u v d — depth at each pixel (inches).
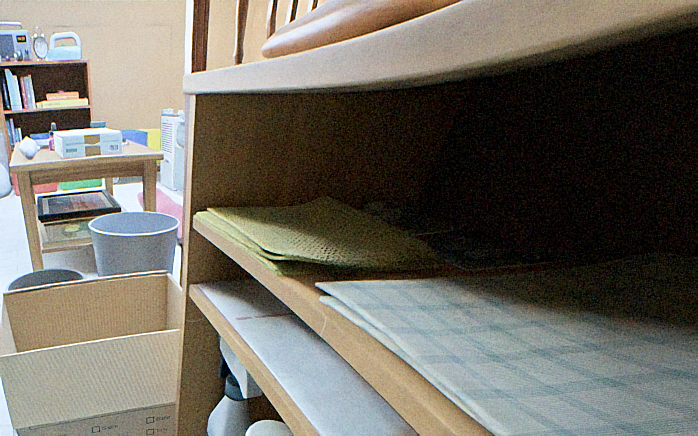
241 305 16.03
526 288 9.69
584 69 11.90
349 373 12.48
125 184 107.09
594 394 6.39
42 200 66.86
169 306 32.39
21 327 31.58
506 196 13.69
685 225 10.60
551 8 3.98
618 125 11.39
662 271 9.93
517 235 13.55
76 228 55.34
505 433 5.56
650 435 5.61
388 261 11.06
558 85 12.35
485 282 9.97
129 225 41.91
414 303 9.13
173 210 65.95
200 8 22.91
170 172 95.49
